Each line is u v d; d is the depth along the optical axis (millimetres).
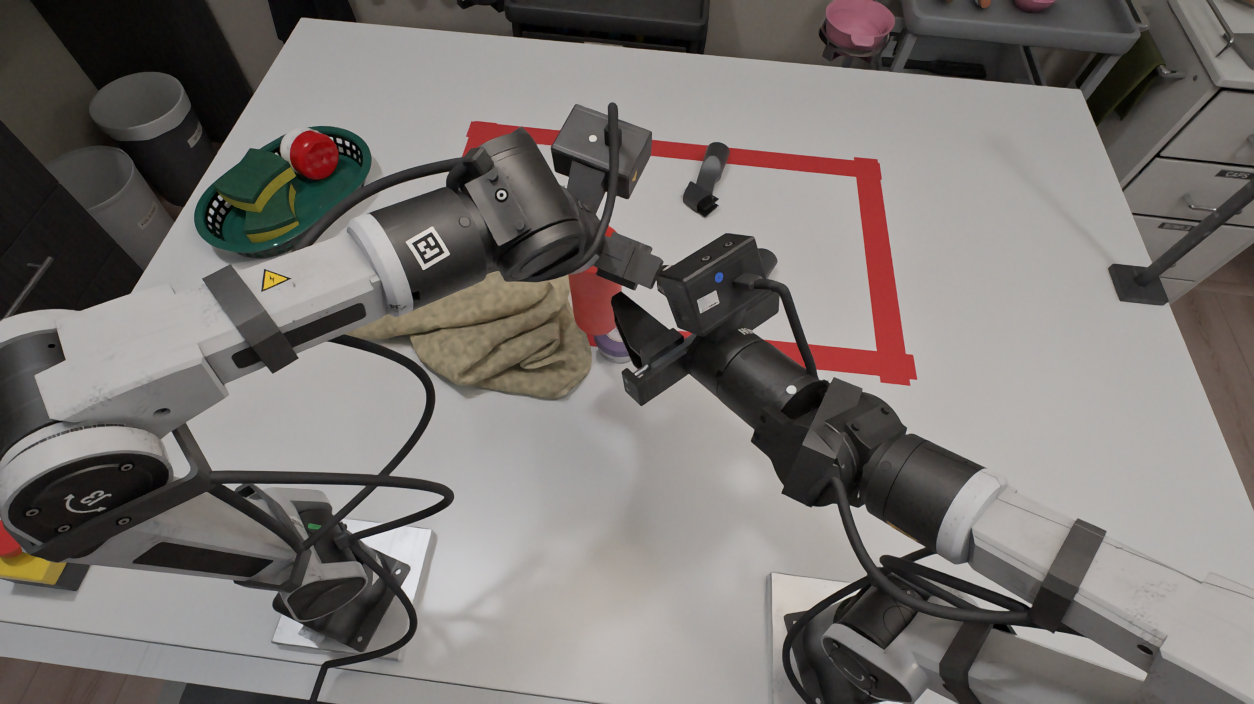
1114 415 797
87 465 273
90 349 286
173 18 1833
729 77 1123
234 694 1370
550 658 644
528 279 420
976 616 351
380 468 742
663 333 515
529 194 365
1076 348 847
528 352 777
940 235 944
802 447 399
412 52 1141
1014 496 356
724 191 981
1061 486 748
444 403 787
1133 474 757
